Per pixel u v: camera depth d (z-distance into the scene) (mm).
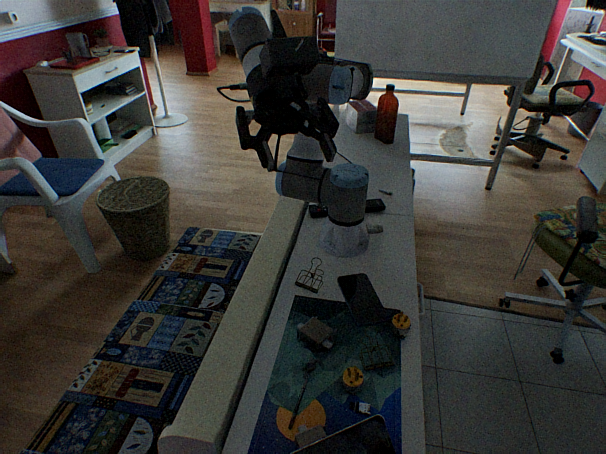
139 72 3297
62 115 2765
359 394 677
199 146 3430
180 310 1286
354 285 881
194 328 1226
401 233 1057
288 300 857
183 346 1171
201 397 650
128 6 3117
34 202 1951
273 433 623
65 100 2690
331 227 960
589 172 2816
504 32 2239
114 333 1215
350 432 574
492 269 2139
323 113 584
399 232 1061
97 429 973
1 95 2507
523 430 1430
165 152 3330
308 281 906
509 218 2539
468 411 1487
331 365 724
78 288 2013
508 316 1869
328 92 659
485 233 2406
